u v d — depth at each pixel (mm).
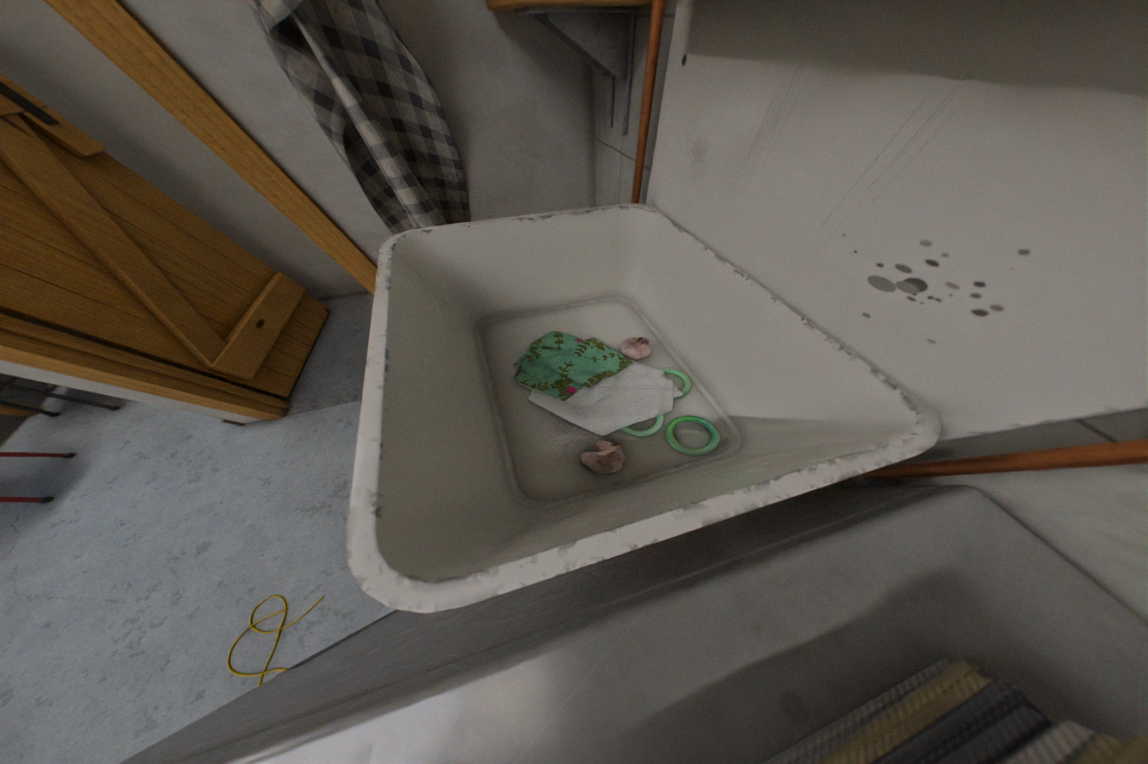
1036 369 151
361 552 147
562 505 322
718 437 374
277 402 1107
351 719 118
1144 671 125
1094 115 113
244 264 1147
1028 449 172
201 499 930
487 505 269
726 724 116
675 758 111
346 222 563
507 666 127
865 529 161
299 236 1295
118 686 666
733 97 246
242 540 854
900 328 199
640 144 376
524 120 493
